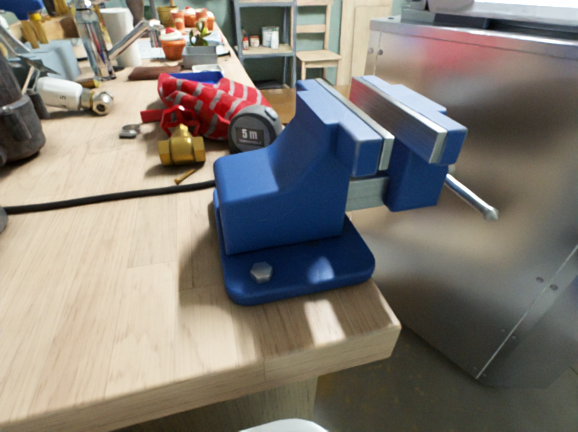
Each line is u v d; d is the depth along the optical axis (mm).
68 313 247
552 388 1058
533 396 1038
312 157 242
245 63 3182
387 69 801
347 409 1005
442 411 1001
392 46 768
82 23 682
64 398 198
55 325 238
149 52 985
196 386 215
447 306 960
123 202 363
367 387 1058
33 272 280
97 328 237
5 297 258
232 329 236
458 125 221
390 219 991
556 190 636
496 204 733
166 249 303
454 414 995
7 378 208
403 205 294
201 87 491
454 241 853
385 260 1080
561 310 741
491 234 770
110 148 471
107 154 456
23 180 399
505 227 739
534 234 698
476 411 1002
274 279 256
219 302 255
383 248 1064
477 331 914
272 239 275
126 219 339
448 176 312
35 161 438
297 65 3319
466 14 672
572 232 644
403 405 1015
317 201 262
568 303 725
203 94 489
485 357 930
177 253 299
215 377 214
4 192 378
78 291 263
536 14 595
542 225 680
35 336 231
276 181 258
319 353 230
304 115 266
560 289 704
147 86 716
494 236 767
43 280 272
